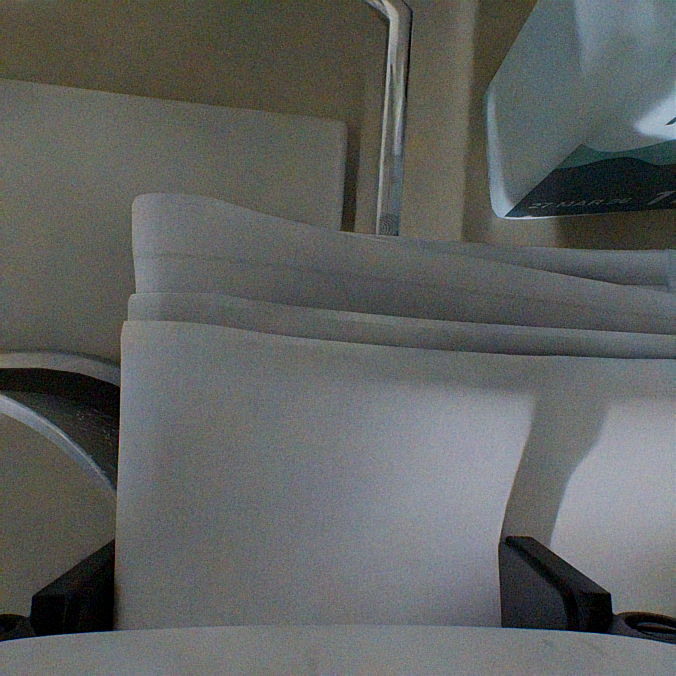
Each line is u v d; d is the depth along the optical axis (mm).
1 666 61
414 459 123
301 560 115
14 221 233
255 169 242
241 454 109
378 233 182
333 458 116
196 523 106
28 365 220
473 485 131
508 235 257
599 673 58
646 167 207
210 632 69
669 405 154
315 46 263
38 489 204
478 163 261
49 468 205
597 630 98
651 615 97
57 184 236
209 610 107
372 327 127
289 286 122
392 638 66
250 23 263
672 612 159
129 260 233
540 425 135
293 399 112
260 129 244
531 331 154
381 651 61
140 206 111
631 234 260
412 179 258
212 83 258
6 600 199
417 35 267
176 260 109
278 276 120
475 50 268
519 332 151
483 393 128
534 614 114
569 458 141
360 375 116
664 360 167
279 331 116
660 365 161
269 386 110
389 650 61
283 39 263
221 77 259
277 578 113
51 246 232
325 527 117
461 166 260
